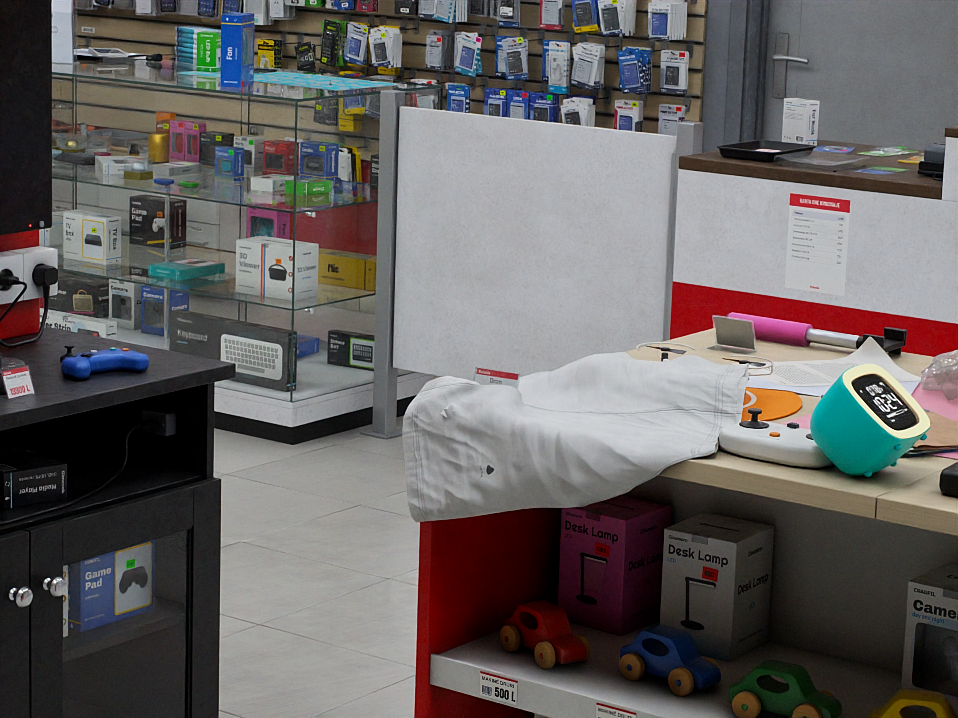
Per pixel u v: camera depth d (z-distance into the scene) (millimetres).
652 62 7940
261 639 5167
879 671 2953
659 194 6336
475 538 2992
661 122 7838
